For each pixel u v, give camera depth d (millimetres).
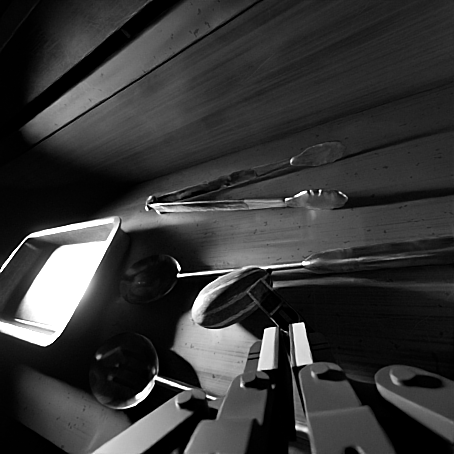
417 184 203
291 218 248
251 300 189
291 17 225
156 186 434
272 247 239
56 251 479
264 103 297
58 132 401
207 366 204
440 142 214
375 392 62
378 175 226
